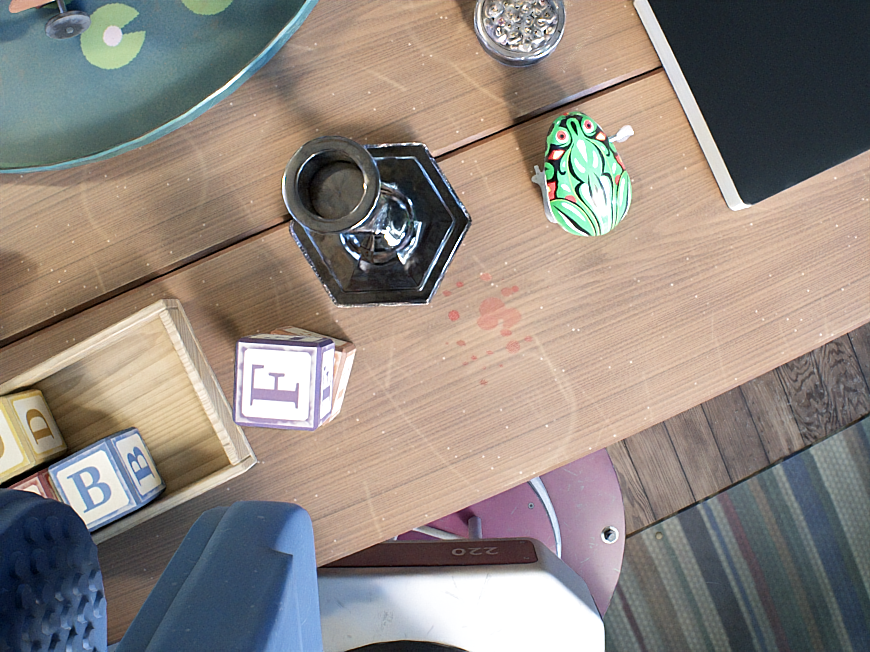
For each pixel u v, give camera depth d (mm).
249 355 377
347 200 305
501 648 515
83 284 458
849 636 1219
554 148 434
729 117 452
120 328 430
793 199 479
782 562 1220
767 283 476
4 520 81
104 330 430
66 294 457
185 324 450
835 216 480
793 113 454
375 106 471
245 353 377
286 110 469
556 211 452
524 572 520
